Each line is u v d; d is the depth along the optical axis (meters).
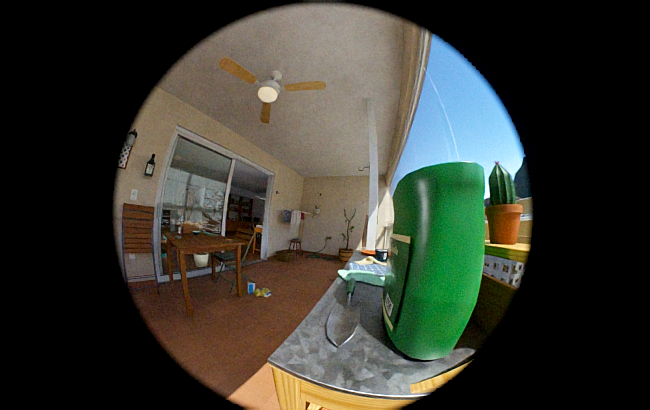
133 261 0.655
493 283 0.133
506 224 0.113
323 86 0.964
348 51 0.736
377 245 3.709
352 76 1.019
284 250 3.686
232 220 6.634
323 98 1.382
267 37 0.570
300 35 0.591
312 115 1.715
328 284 2.202
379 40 0.567
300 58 0.835
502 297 0.098
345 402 0.092
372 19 0.391
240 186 6.605
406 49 0.532
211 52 0.546
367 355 0.145
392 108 1.365
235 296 1.393
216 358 0.489
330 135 2.198
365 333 0.200
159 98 0.679
